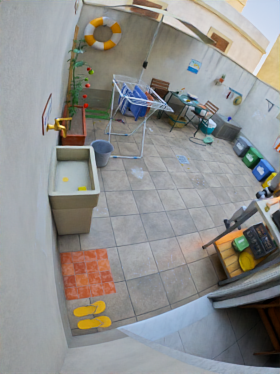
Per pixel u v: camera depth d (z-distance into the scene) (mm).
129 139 2702
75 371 306
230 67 2944
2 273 207
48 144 953
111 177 2035
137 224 1720
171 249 1639
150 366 307
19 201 370
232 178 2973
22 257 338
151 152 2641
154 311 1186
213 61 2790
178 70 2883
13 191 326
